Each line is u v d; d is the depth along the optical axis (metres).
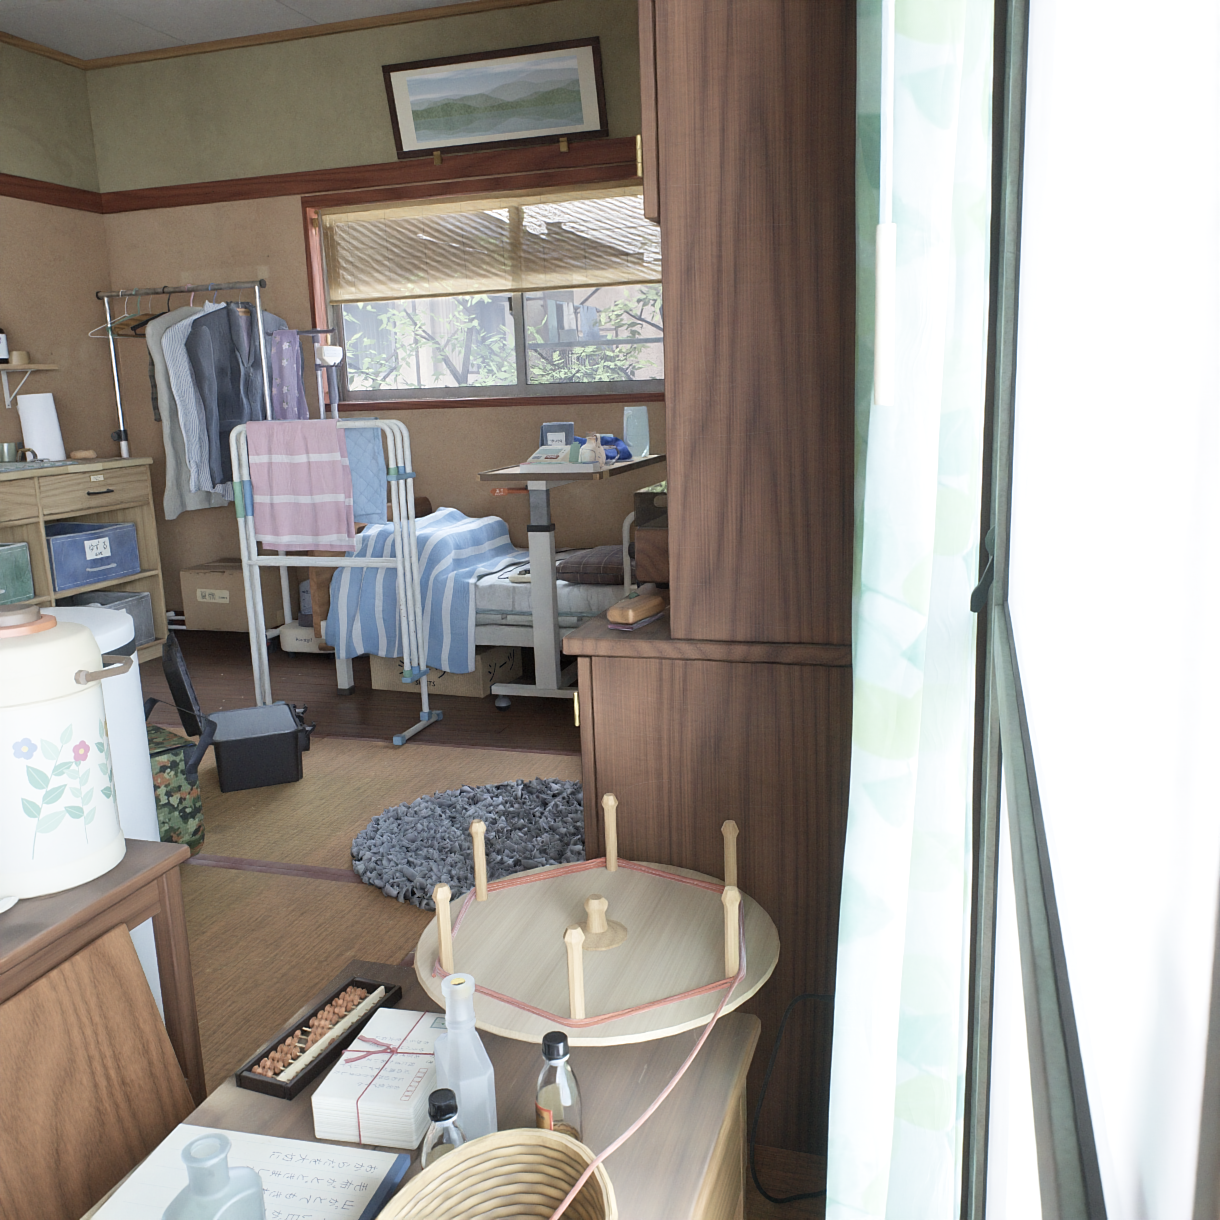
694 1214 0.913
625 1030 1.028
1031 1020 0.342
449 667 3.634
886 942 0.859
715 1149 0.989
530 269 4.303
